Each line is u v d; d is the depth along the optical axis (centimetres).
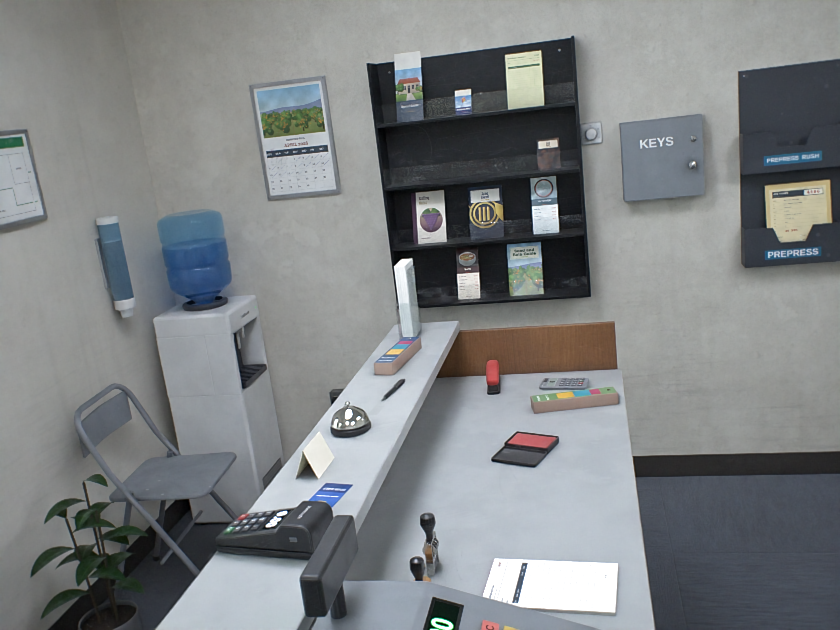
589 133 325.7
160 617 301.4
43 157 298.0
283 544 124.3
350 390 196.8
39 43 300.2
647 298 341.5
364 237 357.6
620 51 318.5
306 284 368.5
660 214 331.7
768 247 319.7
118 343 336.2
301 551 123.7
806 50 306.5
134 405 344.7
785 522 314.3
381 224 354.6
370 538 162.1
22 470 277.2
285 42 341.8
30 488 280.5
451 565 149.3
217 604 115.4
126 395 324.2
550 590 137.5
